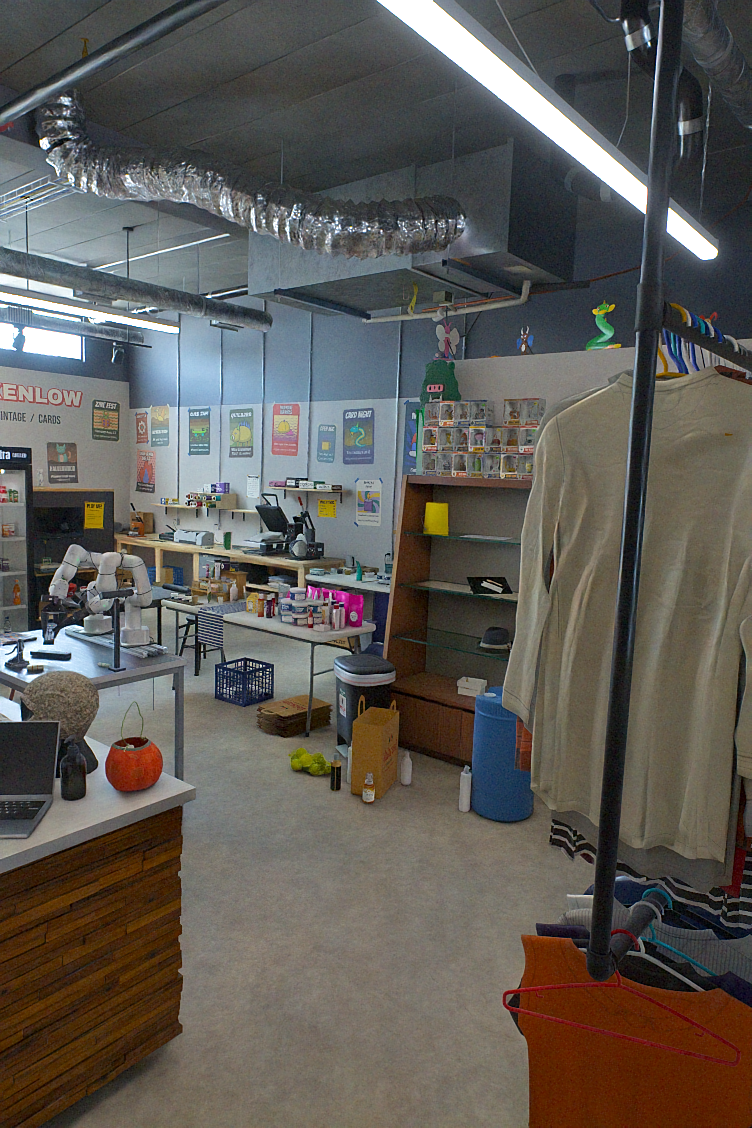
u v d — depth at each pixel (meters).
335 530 8.658
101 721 5.404
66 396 10.306
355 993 2.693
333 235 3.946
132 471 11.132
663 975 1.481
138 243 7.454
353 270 4.700
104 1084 2.155
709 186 5.480
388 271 4.544
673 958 1.611
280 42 3.824
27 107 3.735
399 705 5.034
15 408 9.792
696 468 1.214
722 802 1.208
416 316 5.548
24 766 2.123
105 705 5.761
